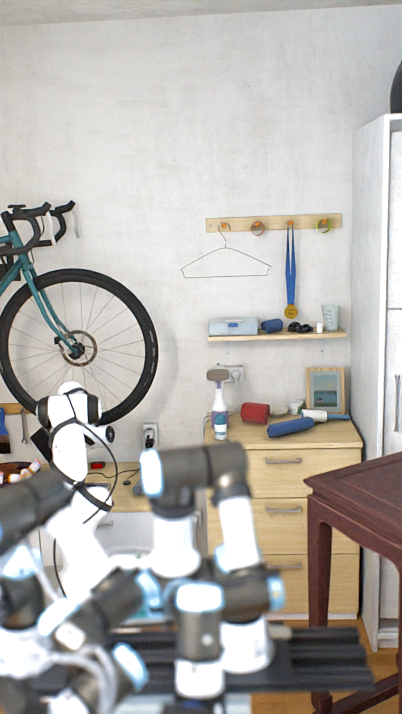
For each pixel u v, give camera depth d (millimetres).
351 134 2863
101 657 956
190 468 1116
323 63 2806
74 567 2337
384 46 2780
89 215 2993
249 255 2997
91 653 961
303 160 2896
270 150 2893
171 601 1008
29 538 2805
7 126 2925
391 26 2762
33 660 1248
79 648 963
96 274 2775
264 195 2936
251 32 2793
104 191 2966
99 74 2859
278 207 2945
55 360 3150
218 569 1222
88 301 3079
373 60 2794
